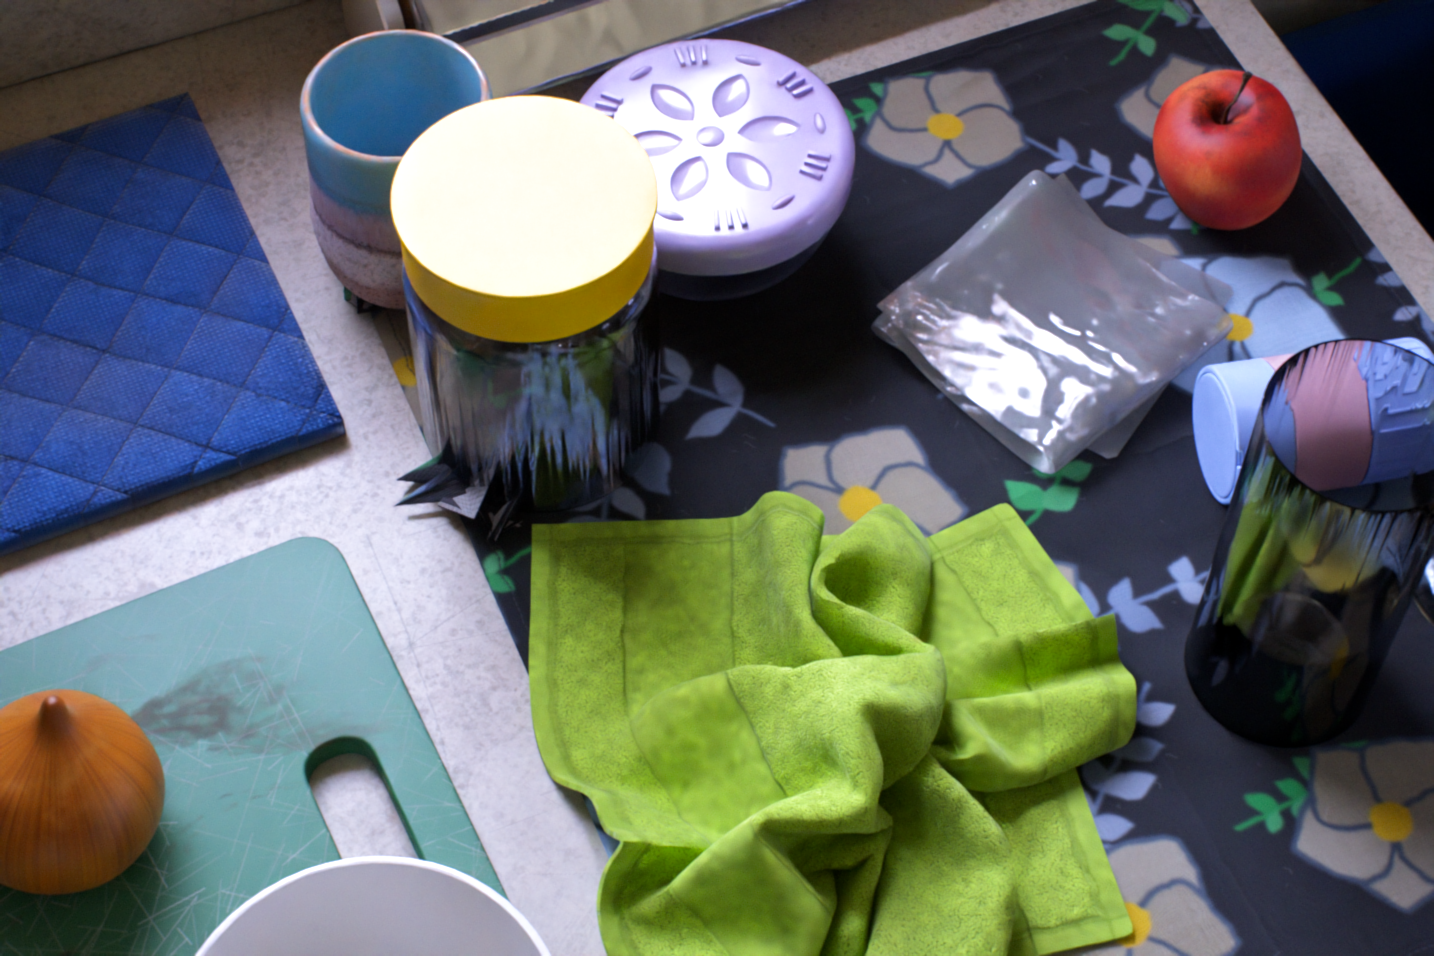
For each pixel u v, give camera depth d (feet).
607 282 2.989
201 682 3.131
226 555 3.289
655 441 3.396
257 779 3.055
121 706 3.110
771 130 3.422
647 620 3.207
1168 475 3.372
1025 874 3.027
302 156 3.687
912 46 3.827
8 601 3.245
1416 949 2.987
